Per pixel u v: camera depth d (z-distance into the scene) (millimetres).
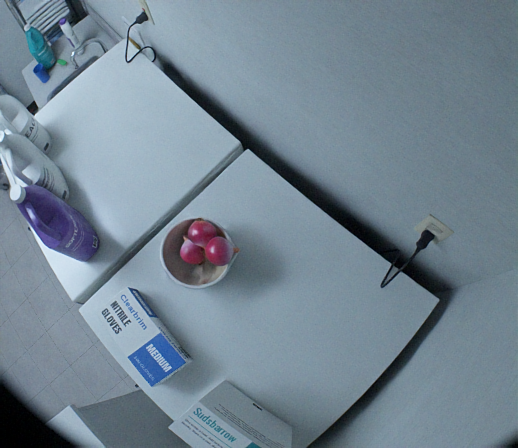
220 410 469
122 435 883
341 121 704
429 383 508
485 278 694
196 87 1287
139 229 882
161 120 1073
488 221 555
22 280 1837
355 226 1074
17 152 751
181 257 790
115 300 711
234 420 460
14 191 632
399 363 745
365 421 568
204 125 1062
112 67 1198
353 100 625
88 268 808
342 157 810
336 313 768
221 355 706
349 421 635
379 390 685
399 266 1049
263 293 799
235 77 946
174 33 1070
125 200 927
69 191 933
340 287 805
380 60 506
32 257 1949
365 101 601
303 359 703
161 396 628
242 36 760
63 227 703
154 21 1142
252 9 657
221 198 938
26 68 1753
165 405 614
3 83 2234
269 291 802
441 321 745
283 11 593
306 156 963
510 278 568
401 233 862
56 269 795
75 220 766
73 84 1161
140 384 640
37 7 1713
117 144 1026
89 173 969
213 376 673
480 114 426
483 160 474
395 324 744
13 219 2095
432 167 582
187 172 978
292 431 589
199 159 1001
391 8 424
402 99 527
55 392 1395
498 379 330
